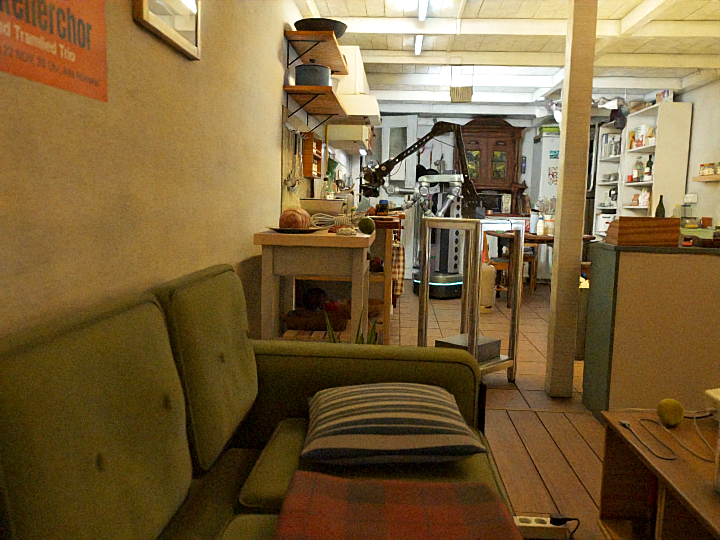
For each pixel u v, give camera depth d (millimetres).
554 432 2812
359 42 4789
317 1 3839
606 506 1835
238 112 2398
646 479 1819
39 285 1099
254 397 1603
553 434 2787
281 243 2452
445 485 1203
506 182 8481
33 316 1084
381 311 3711
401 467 1354
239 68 2391
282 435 1544
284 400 1734
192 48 1776
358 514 1080
